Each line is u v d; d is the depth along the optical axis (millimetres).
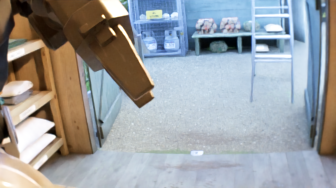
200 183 1808
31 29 2179
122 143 2442
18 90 1984
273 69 3780
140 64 265
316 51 1910
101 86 2476
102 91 2454
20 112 1821
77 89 2198
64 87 2224
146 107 3110
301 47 4681
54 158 2280
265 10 4826
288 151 1973
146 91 261
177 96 3305
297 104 2682
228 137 2322
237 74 3771
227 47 4859
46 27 554
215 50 4959
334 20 1614
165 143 2368
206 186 1769
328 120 1768
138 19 5384
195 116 2774
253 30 2889
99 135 2350
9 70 2249
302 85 3114
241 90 3238
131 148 2350
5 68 795
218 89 3357
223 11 5027
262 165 1873
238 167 1905
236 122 2546
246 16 4940
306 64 3797
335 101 1726
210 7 5068
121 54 267
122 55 267
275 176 1729
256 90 3178
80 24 258
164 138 2448
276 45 4885
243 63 4197
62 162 2216
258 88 3225
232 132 2389
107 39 263
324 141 1807
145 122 2777
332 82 1706
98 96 2398
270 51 4655
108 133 2593
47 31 551
